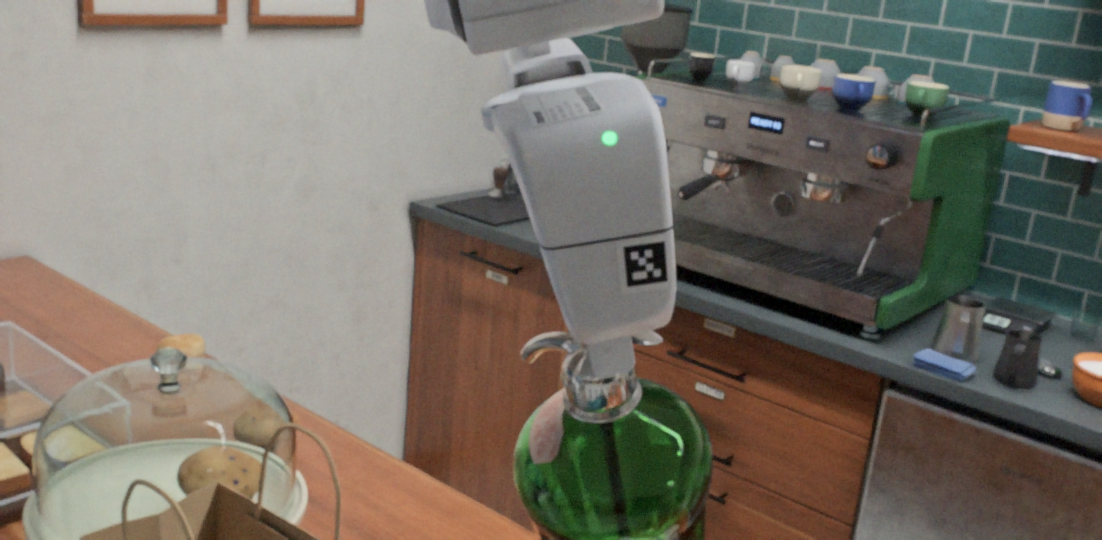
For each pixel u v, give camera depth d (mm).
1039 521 1915
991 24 2427
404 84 2766
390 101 2745
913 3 2532
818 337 2154
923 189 2063
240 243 2504
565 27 328
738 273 2303
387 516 1318
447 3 369
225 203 2443
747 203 2486
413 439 3090
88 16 2065
